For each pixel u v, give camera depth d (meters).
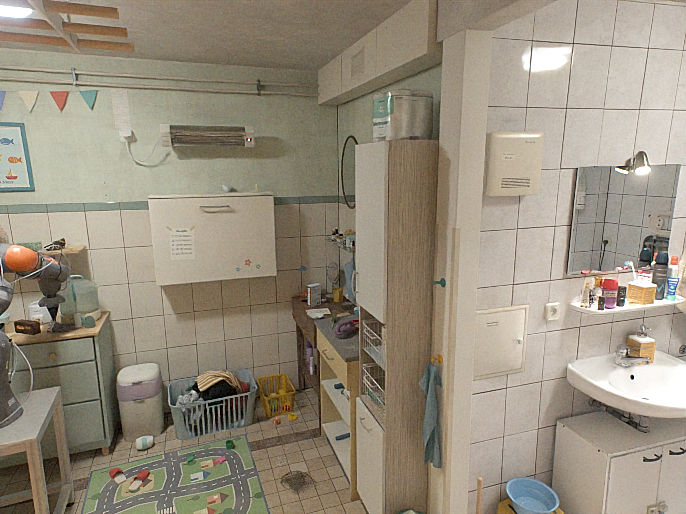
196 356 3.332
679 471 2.138
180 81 2.953
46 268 2.401
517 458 2.223
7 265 2.121
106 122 2.865
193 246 2.991
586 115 1.962
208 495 2.512
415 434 2.072
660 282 2.187
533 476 2.281
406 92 1.793
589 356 2.248
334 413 2.985
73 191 2.879
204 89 2.966
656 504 2.129
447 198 1.779
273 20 2.107
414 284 1.919
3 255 2.111
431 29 1.770
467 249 1.775
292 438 3.016
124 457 2.859
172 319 3.226
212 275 3.068
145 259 3.091
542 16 1.802
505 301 2.018
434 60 1.916
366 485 2.277
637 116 2.052
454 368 1.864
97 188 2.918
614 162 2.062
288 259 3.416
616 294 2.066
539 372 2.164
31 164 2.783
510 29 1.768
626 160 2.082
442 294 1.870
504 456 2.194
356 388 2.337
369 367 2.287
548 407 2.226
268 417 3.267
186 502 2.465
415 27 1.855
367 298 2.063
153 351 3.226
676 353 2.446
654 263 2.211
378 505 2.133
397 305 1.911
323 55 2.775
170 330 3.236
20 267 2.151
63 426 2.378
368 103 2.759
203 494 2.520
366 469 2.258
